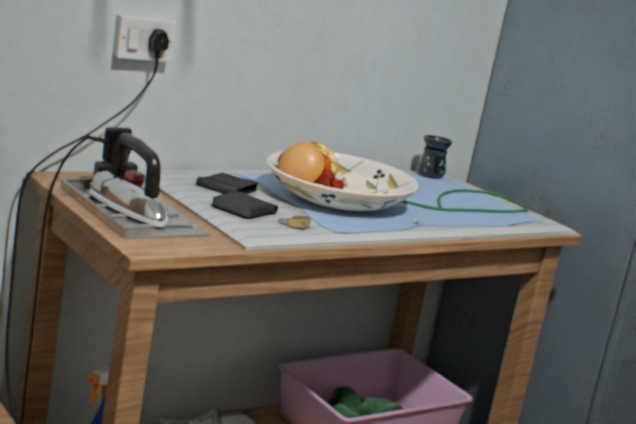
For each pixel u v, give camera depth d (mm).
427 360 2986
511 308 2692
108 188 1944
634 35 2369
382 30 2501
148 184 1887
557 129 2554
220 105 2315
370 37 2487
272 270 1932
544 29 2583
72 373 2331
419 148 2696
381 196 2074
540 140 2599
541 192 2600
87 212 1906
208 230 1925
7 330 2149
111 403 1844
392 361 2715
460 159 2793
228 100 2322
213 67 2273
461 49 2664
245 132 2376
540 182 2602
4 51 2008
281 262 1897
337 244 1968
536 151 2610
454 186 2548
